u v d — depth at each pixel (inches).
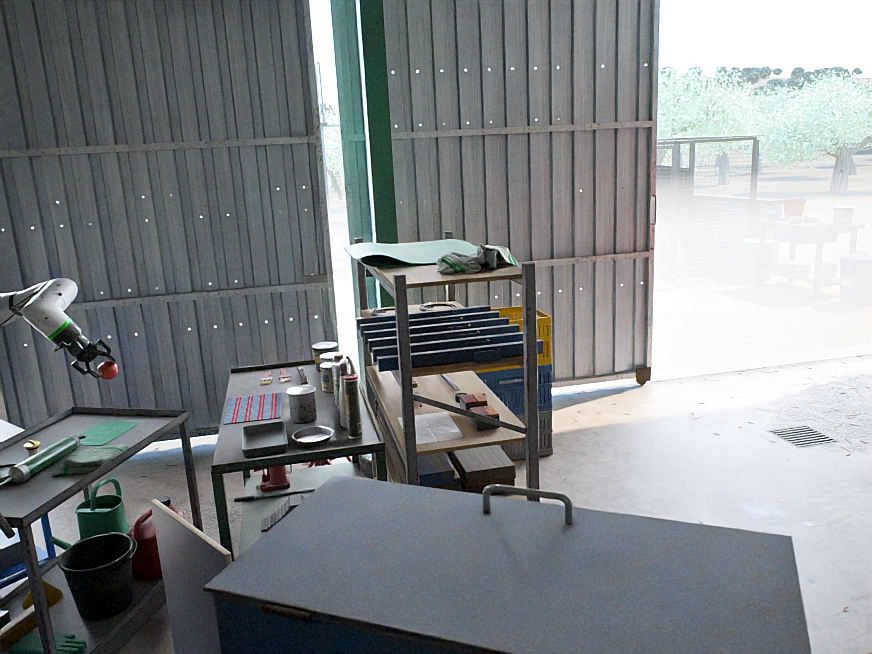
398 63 178.16
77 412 120.65
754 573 30.99
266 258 178.40
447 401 121.68
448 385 130.05
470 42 180.79
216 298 177.95
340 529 36.51
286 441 100.66
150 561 110.09
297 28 168.55
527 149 191.13
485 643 27.48
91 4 157.95
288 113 172.36
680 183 421.80
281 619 30.81
